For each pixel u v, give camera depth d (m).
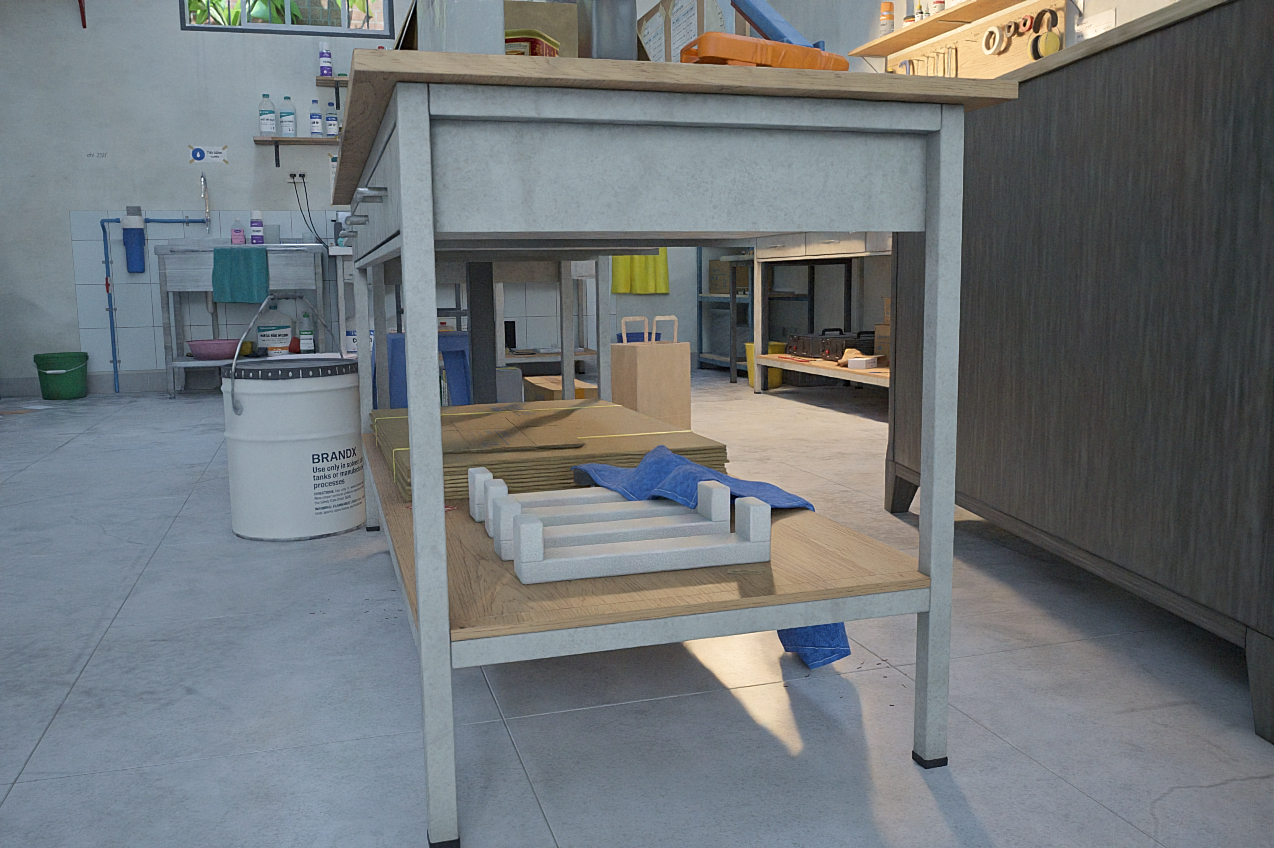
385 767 1.267
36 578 2.118
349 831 1.118
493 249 1.954
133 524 2.597
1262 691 1.297
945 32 4.691
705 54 1.056
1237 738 1.302
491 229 1.038
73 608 1.915
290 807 1.171
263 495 2.388
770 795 1.184
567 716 1.410
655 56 2.156
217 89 5.905
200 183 5.942
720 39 1.051
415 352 1.004
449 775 1.067
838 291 5.819
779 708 1.425
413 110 0.975
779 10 6.340
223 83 5.910
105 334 5.895
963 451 2.164
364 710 1.439
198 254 5.476
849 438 3.821
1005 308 1.960
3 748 1.327
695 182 1.094
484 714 1.421
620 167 1.069
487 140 1.026
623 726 1.376
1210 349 1.381
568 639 1.086
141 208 5.869
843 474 3.121
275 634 1.759
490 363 2.603
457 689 1.510
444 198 1.021
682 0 1.984
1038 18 3.996
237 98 5.942
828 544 1.364
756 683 1.515
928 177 1.168
